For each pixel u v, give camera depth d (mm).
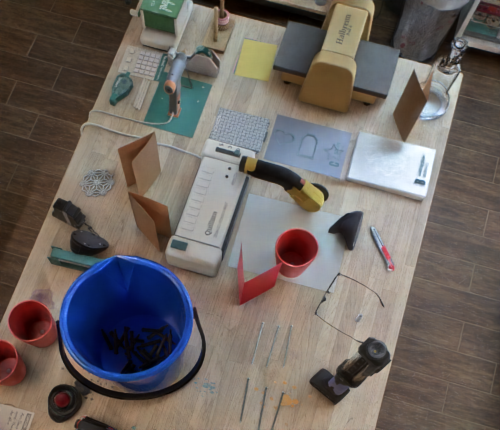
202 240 1245
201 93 1418
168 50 1405
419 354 2207
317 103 1400
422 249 2315
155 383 1122
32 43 2533
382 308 1289
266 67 1439
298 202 1297
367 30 1364
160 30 1428
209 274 1276
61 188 1352
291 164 1374
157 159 1309
